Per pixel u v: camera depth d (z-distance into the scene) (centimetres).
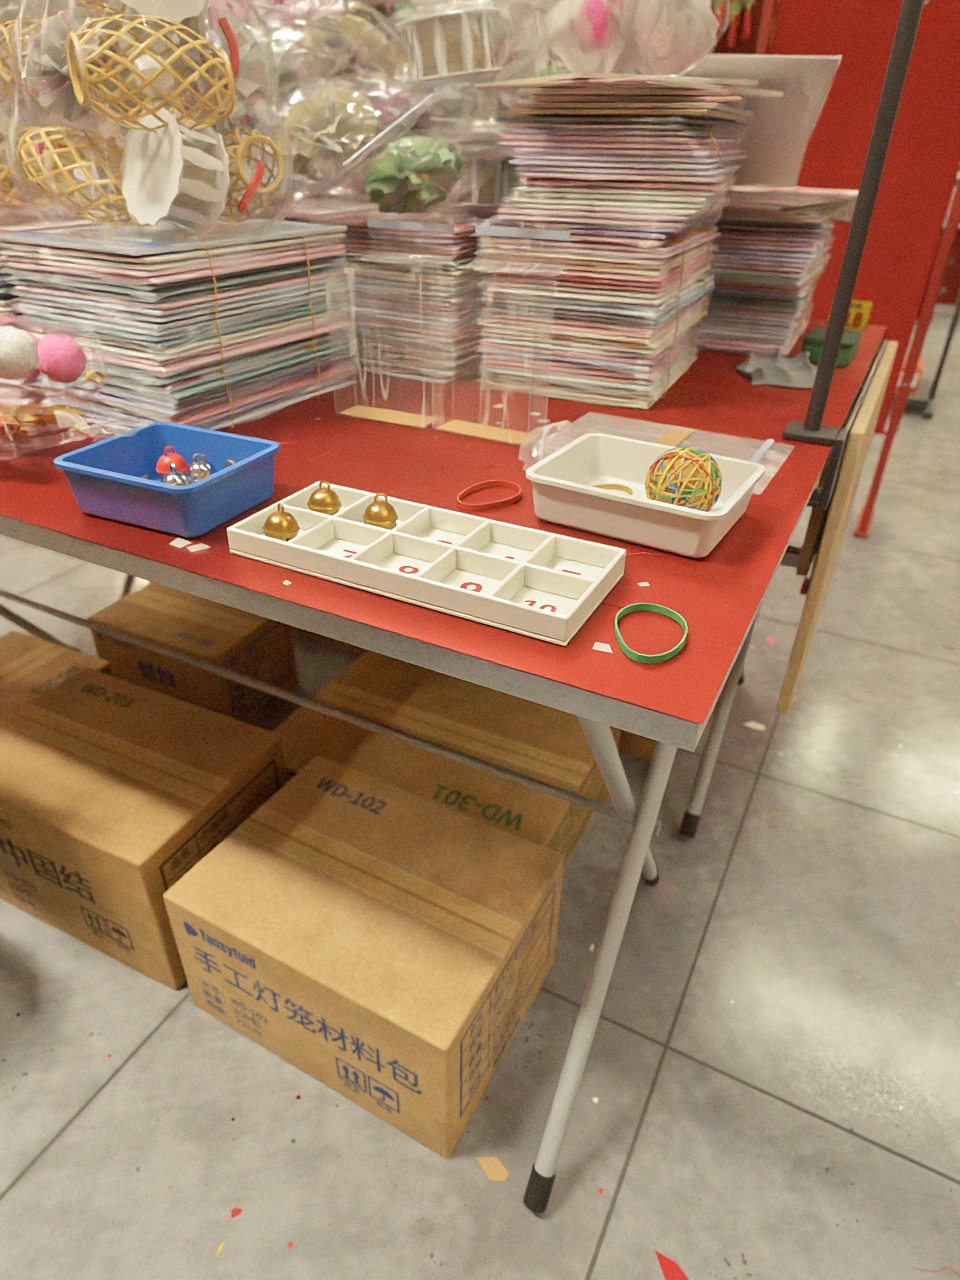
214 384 79.7
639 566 57.6
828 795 144.7
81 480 61.5
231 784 109.6
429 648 48.9
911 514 255.3
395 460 75.9
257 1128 94.9
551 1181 86.3
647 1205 88.6
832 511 96.1
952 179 193.8
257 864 100.8
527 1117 96.4
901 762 152.7
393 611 51.7
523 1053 103.1
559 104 82.4
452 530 61.0
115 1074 100.2
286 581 54.7
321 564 54.6
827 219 113.3
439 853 102.8
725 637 49.4
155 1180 90.1
